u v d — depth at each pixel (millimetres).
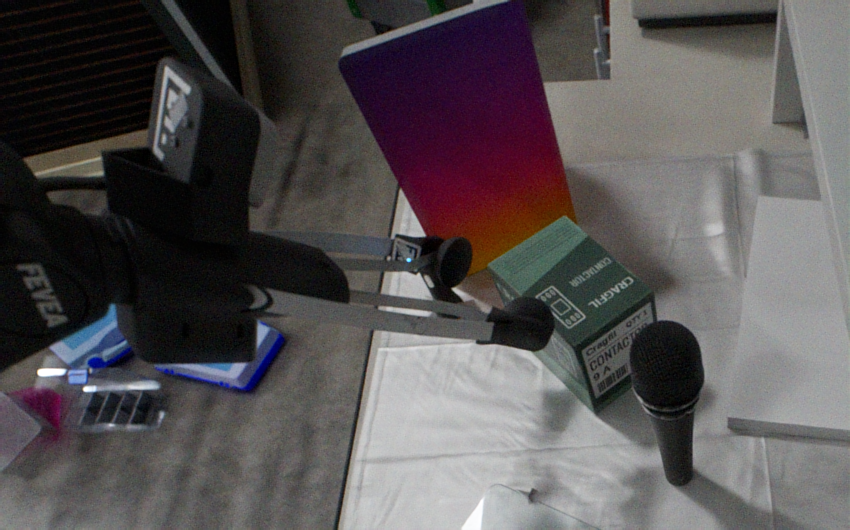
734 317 614
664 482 543
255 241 331
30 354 243
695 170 697
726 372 588
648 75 797
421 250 453
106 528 1335
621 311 495
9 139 1654
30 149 1687
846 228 403
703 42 824
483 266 635
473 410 572
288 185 1747
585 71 1942
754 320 589
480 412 572
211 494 1366
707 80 761
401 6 1848
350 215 1700
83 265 246
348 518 530
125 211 288
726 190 677
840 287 402
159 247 294
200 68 1672
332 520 1340
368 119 477
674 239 656
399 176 522
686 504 534
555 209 627
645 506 534
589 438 560
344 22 2047
